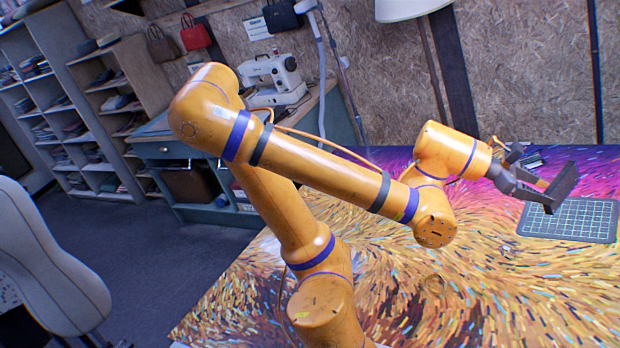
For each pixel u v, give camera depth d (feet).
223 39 10.592
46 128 15.812
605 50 6.680
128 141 11.334
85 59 12.046
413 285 4.810
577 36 6.780
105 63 13.527
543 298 4.094
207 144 3.040
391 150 7.357
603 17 6.432
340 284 3.965
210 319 5.464
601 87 7.025
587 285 4.027
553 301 4.027
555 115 7.695
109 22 12.355
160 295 10.330
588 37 6.704
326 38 9.165
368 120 9.858
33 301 4.811
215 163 10.373
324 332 3.573
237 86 3.656
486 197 5.576
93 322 4.997
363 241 5.708
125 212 14.872
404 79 8.820
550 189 3.581
